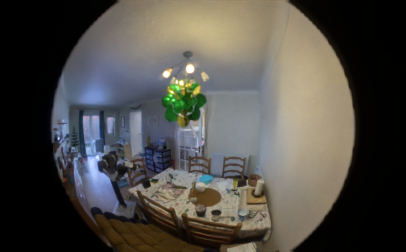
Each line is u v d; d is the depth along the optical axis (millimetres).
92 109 2631
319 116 260
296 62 381
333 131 146
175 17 427
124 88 1850
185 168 2864
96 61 556
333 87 110
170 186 1150
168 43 768
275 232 310
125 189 1661
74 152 1017
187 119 1012
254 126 2241
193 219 468
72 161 613
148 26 456
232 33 621
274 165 951
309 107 354
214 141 2594
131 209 790
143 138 3560
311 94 313
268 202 788
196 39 746
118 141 3949
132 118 4035
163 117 3145
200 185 1093
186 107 1017
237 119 2380
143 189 969
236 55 982
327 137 190
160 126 3202
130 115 3901
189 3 290
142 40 619
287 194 465
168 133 3090
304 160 380
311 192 207
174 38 703
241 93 2311
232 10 341
